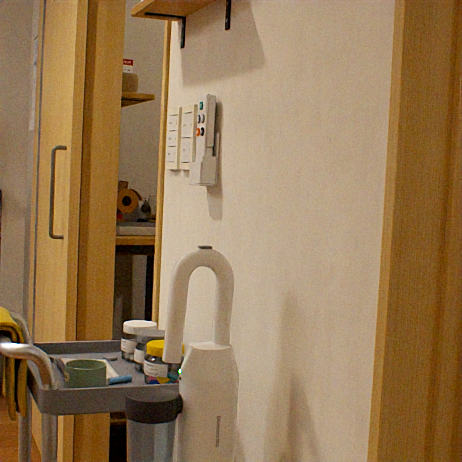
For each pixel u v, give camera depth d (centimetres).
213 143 132.7
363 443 88.1
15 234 377.3
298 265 104.1
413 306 84.0
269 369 112.0
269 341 112.2
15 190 375.6
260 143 116.4
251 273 118.7
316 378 98.8
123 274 399.0
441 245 84.7
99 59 240.3
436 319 85.3
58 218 256.5
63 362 138.5
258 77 117.6
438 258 84.7
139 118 395.3
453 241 84.1
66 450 244.5
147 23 392.6
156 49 395.5
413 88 81.8
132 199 313.2
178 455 109.0
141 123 395.9
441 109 83.3
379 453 84.1
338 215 94.5
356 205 90.6
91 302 245.8
